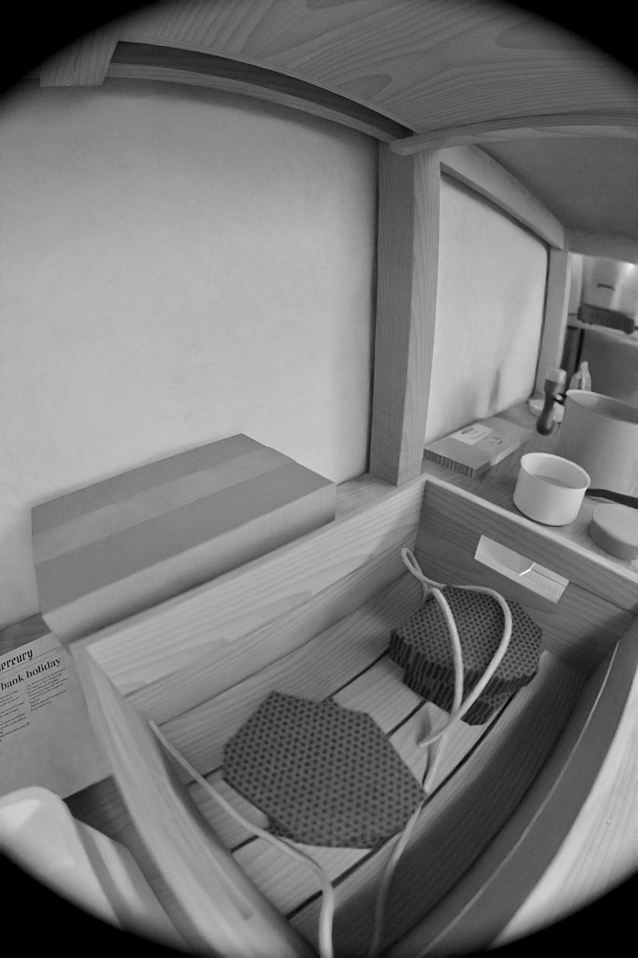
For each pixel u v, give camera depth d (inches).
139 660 8.05
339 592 13.31
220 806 7.08
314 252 17.15
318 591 12.35
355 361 22.28
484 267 28.58
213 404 16.98
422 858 5.72
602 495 18.11
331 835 4.98
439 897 4.58
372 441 25.13
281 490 12.68
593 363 57.43
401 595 15.27
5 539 11.55
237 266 14.84
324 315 19.32
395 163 15.60
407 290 18.80
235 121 11.04
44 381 11.06
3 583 11.82
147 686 8.64
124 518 10.84
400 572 16.27
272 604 10.93
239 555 11.12
